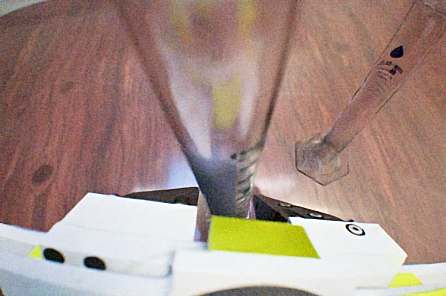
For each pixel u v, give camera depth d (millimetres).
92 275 54
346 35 323
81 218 72
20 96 286
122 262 60
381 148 242
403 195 218
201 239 206
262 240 61
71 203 221
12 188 228
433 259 189
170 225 78
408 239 199
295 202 219
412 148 241
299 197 221
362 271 68
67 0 388
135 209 83
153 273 62
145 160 241
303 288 52
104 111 270
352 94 274
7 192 226
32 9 386
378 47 312
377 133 250
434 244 195
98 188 228
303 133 251
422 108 264
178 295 51
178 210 87
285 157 239
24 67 312
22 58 321
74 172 236
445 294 55
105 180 232
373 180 226
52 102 279
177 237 73
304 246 62
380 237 89
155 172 235
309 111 264
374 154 239
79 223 70
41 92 287
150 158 242
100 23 348
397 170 230
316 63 297
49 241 59
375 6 358
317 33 324
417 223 205
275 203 132
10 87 295
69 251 59
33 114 272
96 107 273
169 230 75
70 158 243
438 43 320
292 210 117
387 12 351
